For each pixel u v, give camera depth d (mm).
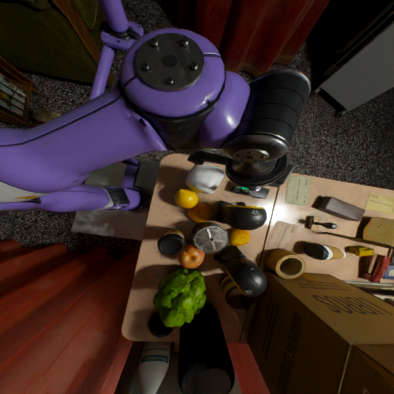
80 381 355
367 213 451
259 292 267
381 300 327
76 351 394
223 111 59
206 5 759
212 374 248
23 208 122
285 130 61
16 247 959
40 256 840
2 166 71
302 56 1183
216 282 405
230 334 417
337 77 1016
